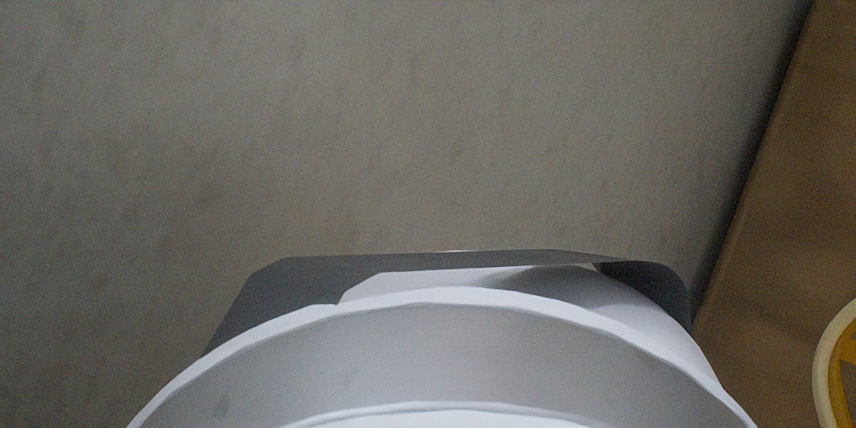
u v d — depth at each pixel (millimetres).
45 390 193
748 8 347
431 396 101
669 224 347
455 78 252
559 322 117
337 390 104
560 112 286
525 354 109
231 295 220
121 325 202
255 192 218
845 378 339
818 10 365
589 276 166
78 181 187
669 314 170
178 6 192
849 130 353
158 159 198
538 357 109
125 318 202
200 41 198
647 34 307
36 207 182
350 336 113
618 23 295
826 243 350
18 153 177
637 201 328
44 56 176
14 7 169
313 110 223
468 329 113
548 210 295
